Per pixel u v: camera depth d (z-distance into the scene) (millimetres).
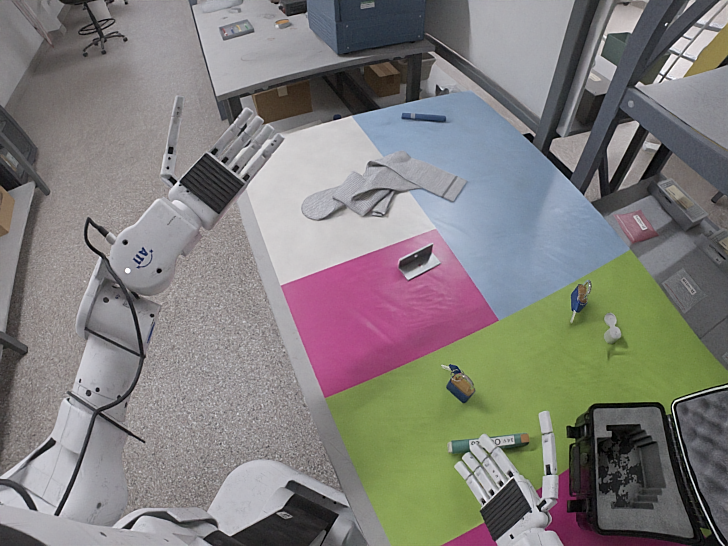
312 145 1003
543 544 345
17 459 1220
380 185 869
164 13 4230
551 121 917
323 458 1278
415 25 1133
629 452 530
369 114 1078
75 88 3105
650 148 2202
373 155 971
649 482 488
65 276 1751
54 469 339
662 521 428
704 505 425
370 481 554
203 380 1445
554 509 504
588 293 655
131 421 1338
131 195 2067
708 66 1852
